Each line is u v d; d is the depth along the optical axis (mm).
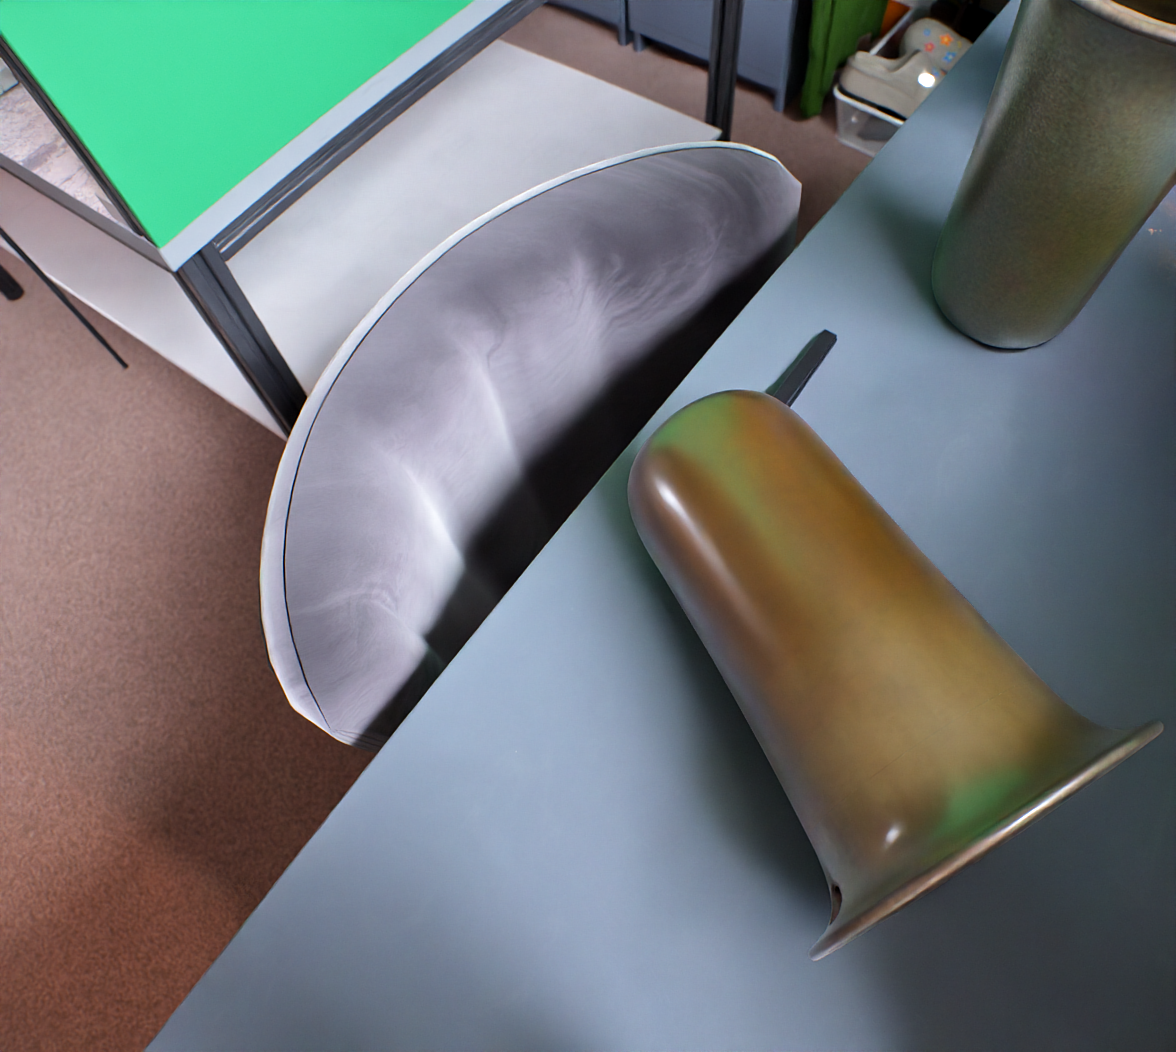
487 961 391
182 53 514
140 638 1223
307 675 453
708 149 604
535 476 751
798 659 333
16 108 653
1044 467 504
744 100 1721
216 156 580
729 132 1380
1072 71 351
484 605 682
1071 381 531
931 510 491
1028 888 405
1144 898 402
